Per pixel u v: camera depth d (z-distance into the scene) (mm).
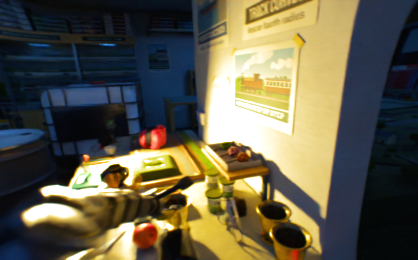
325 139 563
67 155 2589
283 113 703
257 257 620
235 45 959
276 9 677
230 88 1059
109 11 3869
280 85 701
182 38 4352
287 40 647
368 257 667
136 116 2727
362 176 597
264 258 617
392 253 688
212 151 931
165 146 1448
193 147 1412
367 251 660
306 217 668
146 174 1027
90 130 2560
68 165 2656
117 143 1607
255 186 946
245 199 839
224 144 983
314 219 637
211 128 1405
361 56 489
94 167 1221
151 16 3817
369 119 549
